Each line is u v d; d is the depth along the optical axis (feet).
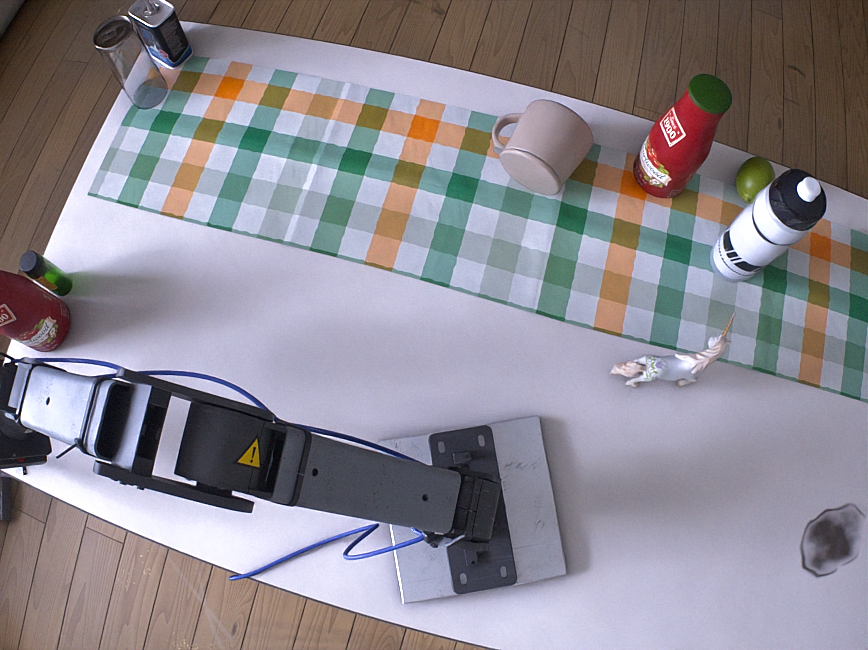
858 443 2.600
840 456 2.586
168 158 2.927
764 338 2.721
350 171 2.901
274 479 1.703
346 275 2.783
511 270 2.791
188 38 3.120
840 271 2.812
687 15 6.130
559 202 2.865
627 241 2.821
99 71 5.913
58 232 2.834
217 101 3.008
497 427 2.573
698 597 2.440
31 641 4.494
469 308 2.750
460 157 2.928
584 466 2.584
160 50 2.932
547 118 2.626
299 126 2.968
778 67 5.993
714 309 2.755
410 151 2.934
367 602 2.440
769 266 2.809
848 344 2.718
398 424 2.624
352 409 2.638
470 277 2.782
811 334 2.729
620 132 2.979
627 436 2.616
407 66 3.061
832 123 5.834
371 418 2.629
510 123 2.877
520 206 2.859
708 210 2.878
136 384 1.495
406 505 1.894
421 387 2.663
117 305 2.742
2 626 4.513
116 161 2.927
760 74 5.957
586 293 2.768
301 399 2.646
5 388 1.942
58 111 5.795
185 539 2.490
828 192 2.924
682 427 2.625
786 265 2.812
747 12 6.183
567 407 2.646
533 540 2.460
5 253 5.395
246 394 1.927
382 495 1.853
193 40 3.116
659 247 2.815
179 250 2.809
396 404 2.645
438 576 2.422
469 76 3.048
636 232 2.837
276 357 2.690
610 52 5.963
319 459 1.696
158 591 4.668
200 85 3.035
